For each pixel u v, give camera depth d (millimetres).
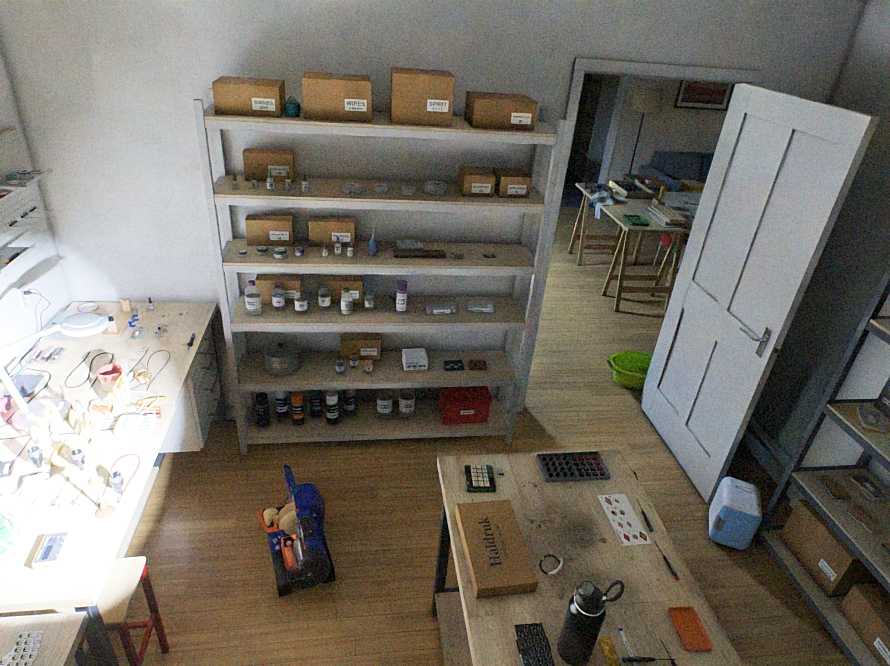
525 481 2022
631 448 3537
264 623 2402
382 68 2623
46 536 1720
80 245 2837
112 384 2340
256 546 2723
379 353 3276
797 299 2545
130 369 2504
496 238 3128
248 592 2517
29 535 1749
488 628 1541
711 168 3172
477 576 1624
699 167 7286
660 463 3440
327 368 3182
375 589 2577
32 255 2565
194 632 2347
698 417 3272
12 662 1432
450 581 2641
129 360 2560
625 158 7380
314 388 3078
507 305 3210
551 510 1916
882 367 2699
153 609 2126
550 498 1962
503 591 1619
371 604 2513
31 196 2560
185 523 2805
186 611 2421
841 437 2929
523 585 1621
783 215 2618
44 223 2711
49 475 1957
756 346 2777
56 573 1648
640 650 1521
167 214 2820
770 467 3334
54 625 1519
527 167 2952
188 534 2751
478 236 3107
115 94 2527
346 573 2636
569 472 2072
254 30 2478
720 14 2707
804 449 2646
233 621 2399
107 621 1806
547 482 2026
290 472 2819
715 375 3116
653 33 2708
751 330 2830
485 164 2913
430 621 2466
